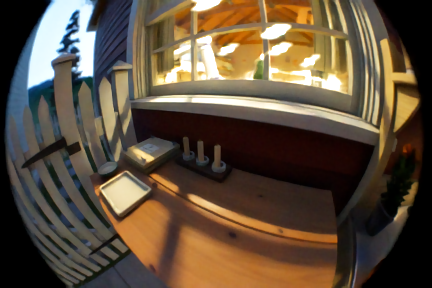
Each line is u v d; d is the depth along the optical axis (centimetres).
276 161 37.4
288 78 389.6
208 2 94.0
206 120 46.0
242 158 43.3
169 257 15.8
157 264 13.9
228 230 22.0
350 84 23.4
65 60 19.8
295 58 348.7
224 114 35.5
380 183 11.8
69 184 29.4
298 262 12.3
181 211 26.6
